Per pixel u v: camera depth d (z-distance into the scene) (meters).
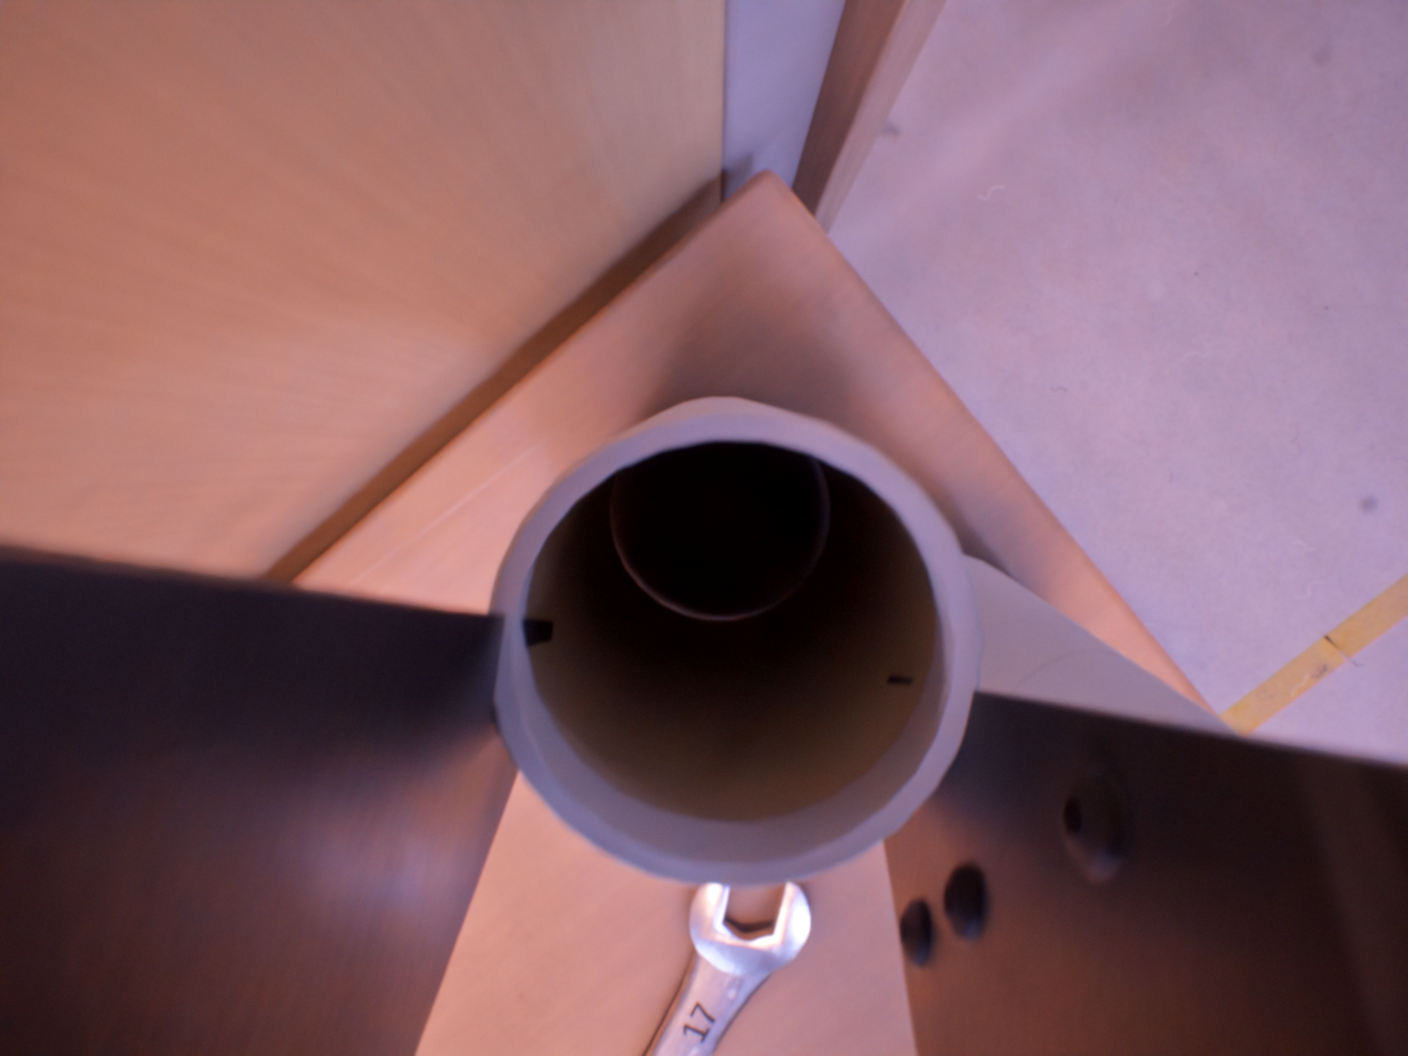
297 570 0.291
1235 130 1.030
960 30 1.020
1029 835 0.056
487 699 0.069
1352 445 1.076
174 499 0.168
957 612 0.070
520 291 0.211
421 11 0.100
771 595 0.248
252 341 0.137
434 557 0.248
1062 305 1.059
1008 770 0.061
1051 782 0.054
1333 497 1.084
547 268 0.211
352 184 0.120
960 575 0.069
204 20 0.080
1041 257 1.052
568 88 0.141
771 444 0.243
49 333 0.101
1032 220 1.046
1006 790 0.061
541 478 0.245
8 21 0.067
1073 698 0.132
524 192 0.163
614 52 0.142
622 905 0.261
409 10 0.098
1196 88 1.025
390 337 0.176
